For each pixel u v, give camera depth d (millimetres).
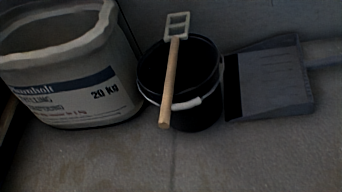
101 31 747
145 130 950
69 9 907
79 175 916
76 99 876
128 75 889
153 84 897
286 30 966
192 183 817
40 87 846
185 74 958
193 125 868
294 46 991
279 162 793
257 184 775
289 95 891
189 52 899
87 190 881
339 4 889
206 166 835
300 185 748
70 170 934
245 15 933
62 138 1012
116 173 890
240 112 896
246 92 934
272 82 932
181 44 883
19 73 822
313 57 952
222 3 906
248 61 1000
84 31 963
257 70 971
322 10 906
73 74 811
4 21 920
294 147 805
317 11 909
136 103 947
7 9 961
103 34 750
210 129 897
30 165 982
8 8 958
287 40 978
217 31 982
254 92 927
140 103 963
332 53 944
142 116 984
